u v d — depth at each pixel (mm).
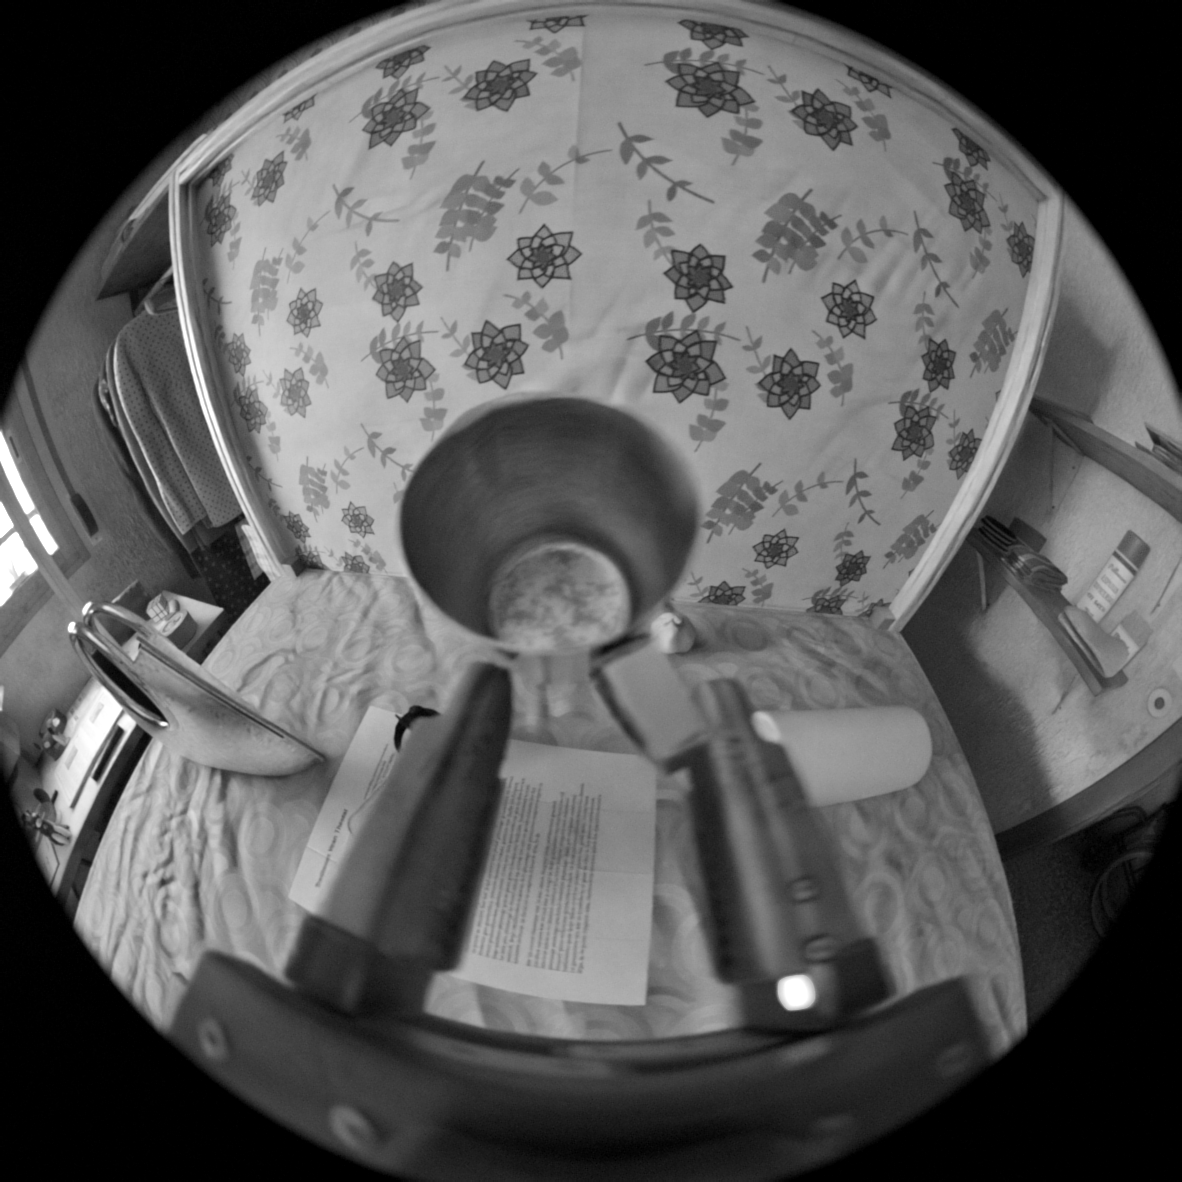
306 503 369
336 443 310
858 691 323
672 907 178
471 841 55
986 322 129
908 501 293
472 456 91
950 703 600
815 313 193
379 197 133
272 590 410
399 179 124
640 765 270
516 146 116
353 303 205
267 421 281
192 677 130
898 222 106
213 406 232
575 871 200
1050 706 284
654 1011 116
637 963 145
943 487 268
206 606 533
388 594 419
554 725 297
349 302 203
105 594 337
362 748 255
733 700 74
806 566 377
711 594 423
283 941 104
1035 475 341
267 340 211
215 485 511
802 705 314
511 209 160
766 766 55
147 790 132
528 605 154
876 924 134
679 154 117
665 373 255
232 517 586
